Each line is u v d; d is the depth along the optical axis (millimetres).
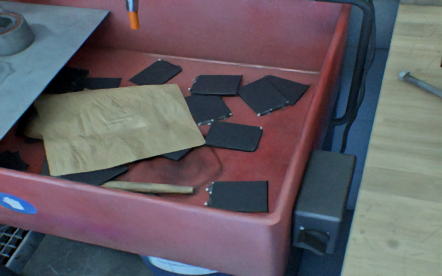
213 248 646
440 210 552
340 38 751
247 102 943
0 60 918
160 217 604
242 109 941
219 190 811
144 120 918
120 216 638
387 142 625
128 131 907
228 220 556
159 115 930
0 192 685
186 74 1026
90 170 842
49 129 891
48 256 1406
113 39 1074
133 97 952
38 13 1016
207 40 998
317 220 612
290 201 582
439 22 780
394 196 570
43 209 698
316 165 658
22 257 1443
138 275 1341
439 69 707
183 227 611
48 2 1029
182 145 874
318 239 646
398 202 564
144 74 1030
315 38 916
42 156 906
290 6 869
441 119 643
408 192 572
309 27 898
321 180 641
